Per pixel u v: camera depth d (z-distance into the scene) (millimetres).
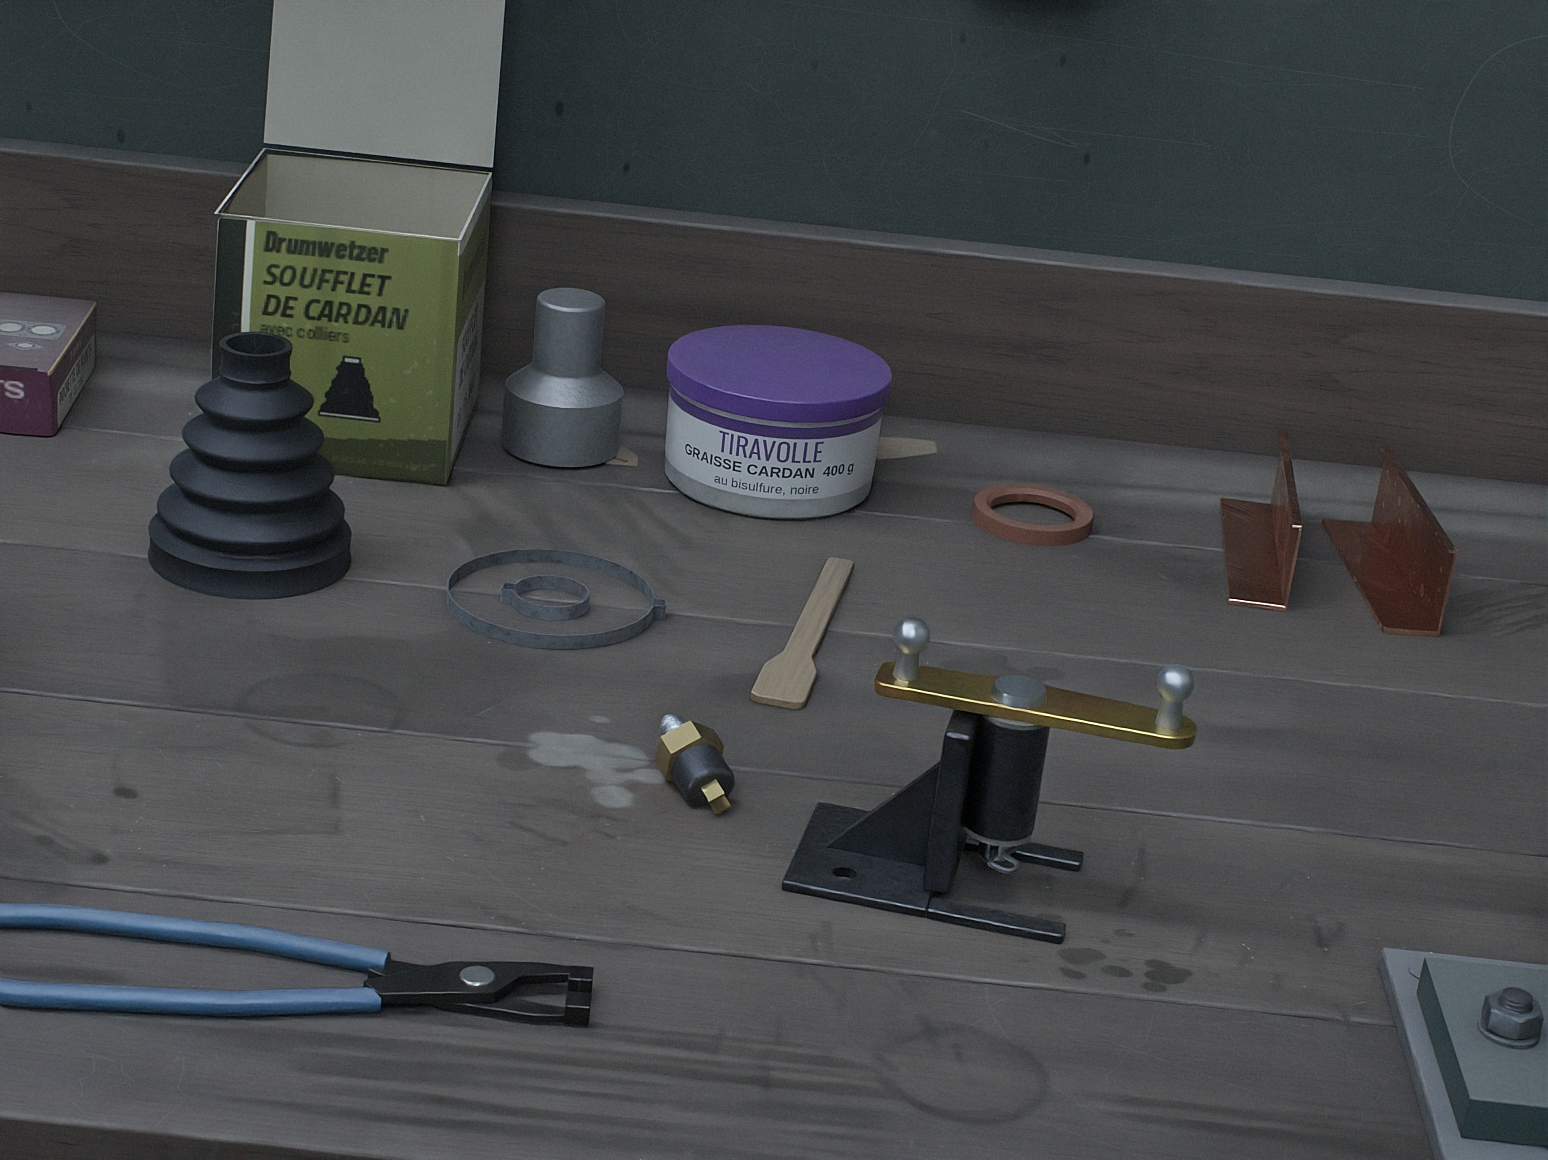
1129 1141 897
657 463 1375
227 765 1061
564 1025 924
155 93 1439
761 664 1184
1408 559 1325
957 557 1307
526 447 1354
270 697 1114
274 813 1032
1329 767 1149
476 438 1381
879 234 1445
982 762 1006
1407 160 1428
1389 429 1460
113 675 1117
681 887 1012
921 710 1160
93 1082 871
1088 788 1112
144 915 945
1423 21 1399
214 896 977
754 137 1436
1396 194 1435
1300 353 1446
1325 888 1058
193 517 1192
